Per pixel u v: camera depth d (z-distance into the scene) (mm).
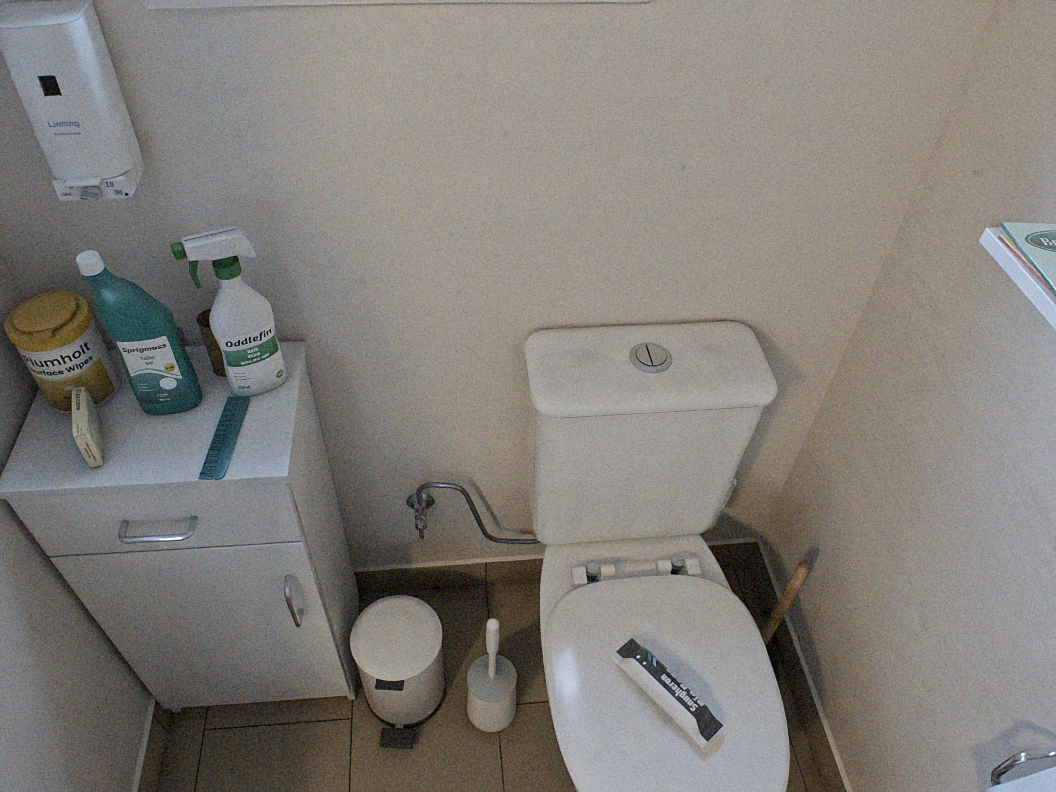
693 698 1158
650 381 1186
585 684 1222
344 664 1507
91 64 842
